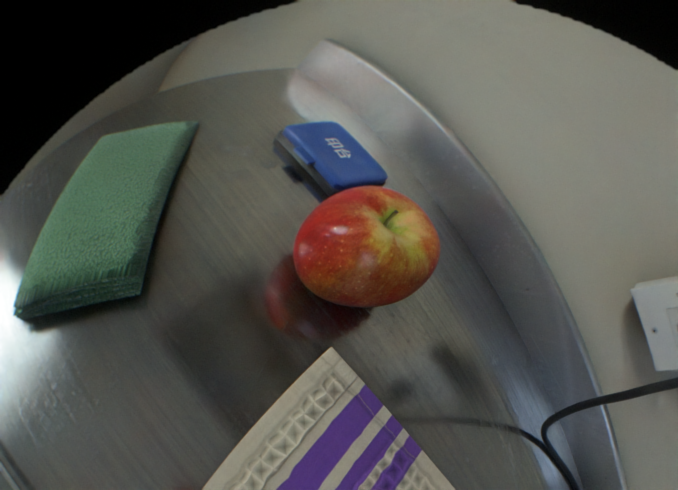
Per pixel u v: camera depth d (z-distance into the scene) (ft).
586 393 0.984
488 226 0.743
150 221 0.292
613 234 0.582
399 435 0.693
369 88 0.433
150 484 0.415
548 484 1.099
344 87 0.440
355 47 0.270
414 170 0.684
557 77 0.227
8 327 0.180
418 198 0.713
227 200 0.416
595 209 0.555
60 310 0.257
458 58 0.274
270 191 0.467
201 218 0.395
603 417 1.002
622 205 0.493
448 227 0.786
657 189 0.381
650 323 0.629
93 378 0.334
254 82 0.302
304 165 0.489
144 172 0.238
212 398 0.472
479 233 0.778
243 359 0.499
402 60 0.323
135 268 0.302
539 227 0.706
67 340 0.286
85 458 0.339
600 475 1.188
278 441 0.540
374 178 0.563
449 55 0.269
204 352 0.454
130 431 0.388
